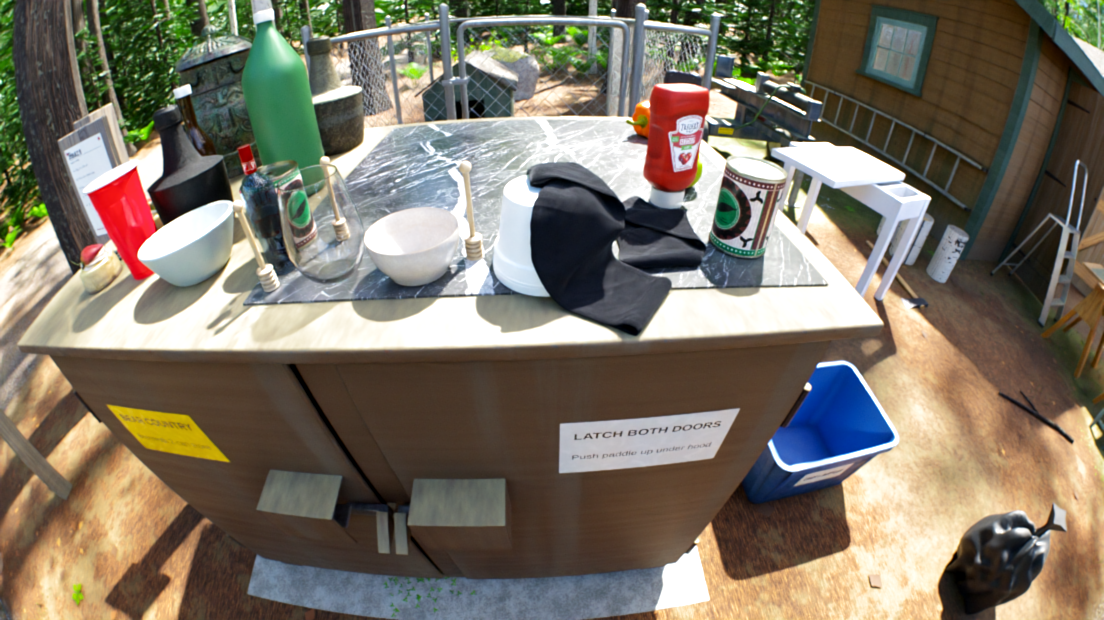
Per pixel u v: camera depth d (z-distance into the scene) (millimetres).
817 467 1005
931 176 2846
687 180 539
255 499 629
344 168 699
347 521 578
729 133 3686
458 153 730
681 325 376
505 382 438
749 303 404
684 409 500
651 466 591
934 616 803
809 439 1418
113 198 340
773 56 10811
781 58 8515
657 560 955
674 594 1014
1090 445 1081
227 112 629
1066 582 638
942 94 2511
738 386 481
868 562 1012
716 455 592
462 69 1832
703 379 465
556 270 373
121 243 376
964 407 1470
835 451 1324
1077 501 898
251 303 383
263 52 441
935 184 2791
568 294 391
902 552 1013
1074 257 1726
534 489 608
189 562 906
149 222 410
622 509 691
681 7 6282
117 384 406
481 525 520
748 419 535
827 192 3429
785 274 443
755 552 1098
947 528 1038
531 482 592
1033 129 1828
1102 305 1294
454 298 400
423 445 510
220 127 632
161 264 353
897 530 1080
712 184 640
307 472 553
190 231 448
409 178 637
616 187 611
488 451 527
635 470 594
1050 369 1604
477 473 565
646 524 757
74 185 572
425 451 519
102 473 1042
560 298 385
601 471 586
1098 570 557
